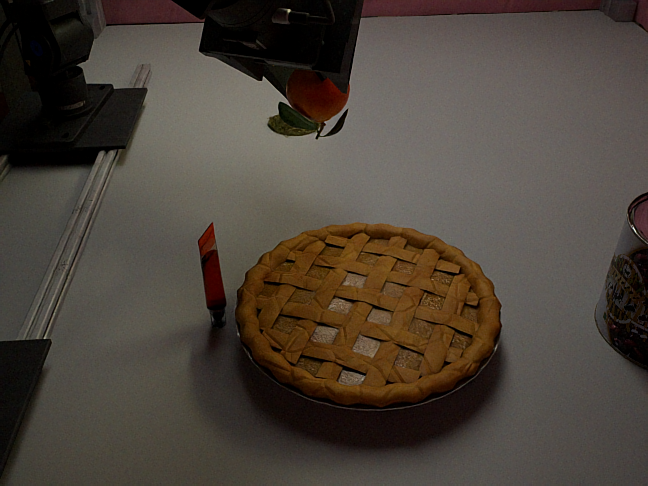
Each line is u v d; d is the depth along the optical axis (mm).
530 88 1053
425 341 546
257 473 491
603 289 606
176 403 546
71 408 543
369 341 547
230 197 801
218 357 587
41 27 814
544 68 1120
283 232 741
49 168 863
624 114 974
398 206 781
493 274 677
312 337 553
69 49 835
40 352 558
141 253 712
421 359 534
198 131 944
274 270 631
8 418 503
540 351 589
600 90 1044
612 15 1319
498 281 668
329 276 612
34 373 539
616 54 1168
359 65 1140
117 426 527
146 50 1210
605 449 505
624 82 1069
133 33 1287
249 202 792
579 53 1174
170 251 715
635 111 981
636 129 934
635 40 1224
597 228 740
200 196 804
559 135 922
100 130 893
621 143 901
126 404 545
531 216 761
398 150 892
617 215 761
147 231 745
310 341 548
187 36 1269
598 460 497
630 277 549
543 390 553
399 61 1153
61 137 856
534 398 546
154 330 616
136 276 681
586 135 921
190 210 779
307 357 537
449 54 1177
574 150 887
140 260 702
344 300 588
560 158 870
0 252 716
